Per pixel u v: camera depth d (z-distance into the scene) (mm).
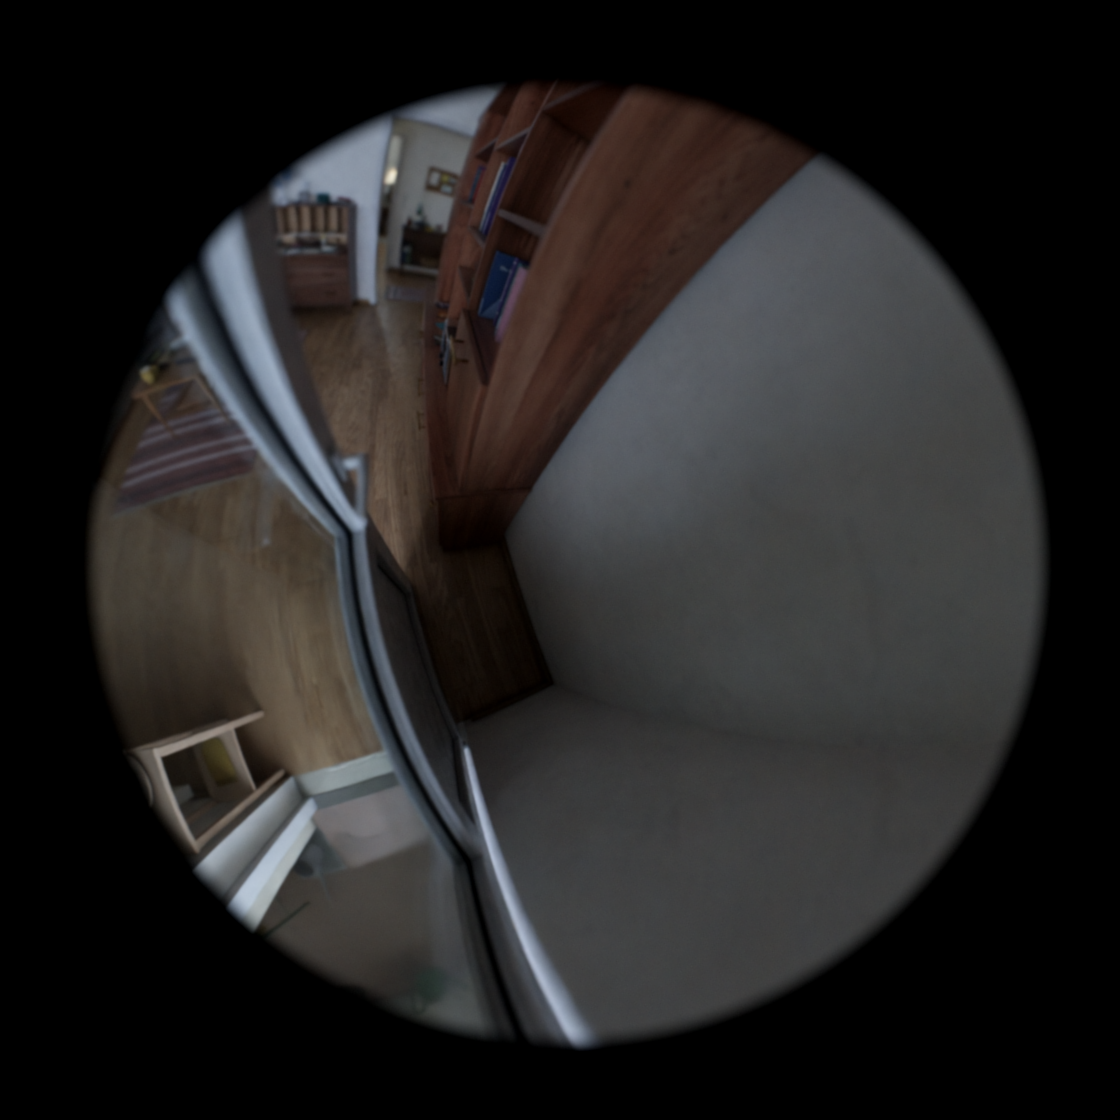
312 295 834
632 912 128
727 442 344
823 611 258
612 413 546
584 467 689
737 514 364
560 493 827
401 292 1689
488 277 401
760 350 237
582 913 140
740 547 372
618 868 205
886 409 126
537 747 665
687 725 525
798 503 271
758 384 264
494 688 1176
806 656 284
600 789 407
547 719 861
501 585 1392
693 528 448
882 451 149
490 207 325
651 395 440
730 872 136
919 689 118
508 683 1223
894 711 145
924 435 94
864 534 194
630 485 562
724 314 252
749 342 245
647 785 375
